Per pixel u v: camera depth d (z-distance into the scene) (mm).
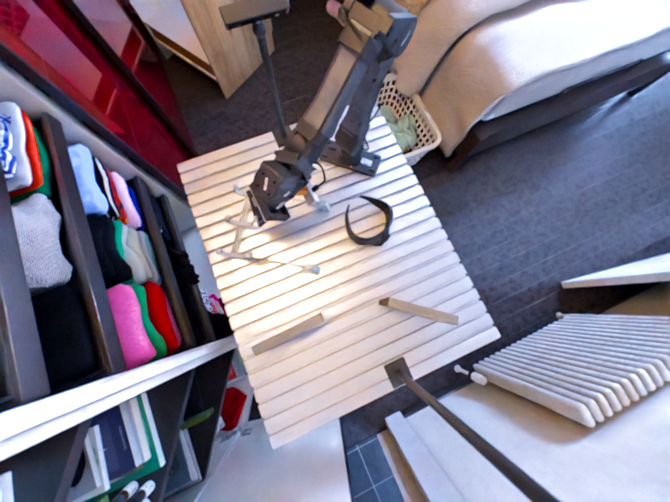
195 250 1524
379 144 821
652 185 1815
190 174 775
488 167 1797
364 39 391
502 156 1820
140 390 467
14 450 276
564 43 1241
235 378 1319
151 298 811
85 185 721
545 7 1276
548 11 1274
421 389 510
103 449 593
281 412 649
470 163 1798
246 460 1005
